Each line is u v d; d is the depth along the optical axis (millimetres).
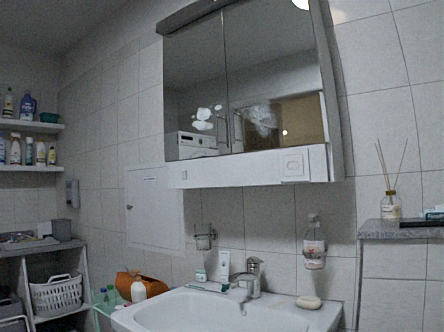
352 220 773
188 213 1183
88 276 1738
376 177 733
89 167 1738
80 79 1893
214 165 895
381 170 724
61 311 1540
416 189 658
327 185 827
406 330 506
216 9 907
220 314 901
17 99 1893
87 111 1786
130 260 1444
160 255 1291
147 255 1352
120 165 1508
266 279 945
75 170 1875
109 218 1574
